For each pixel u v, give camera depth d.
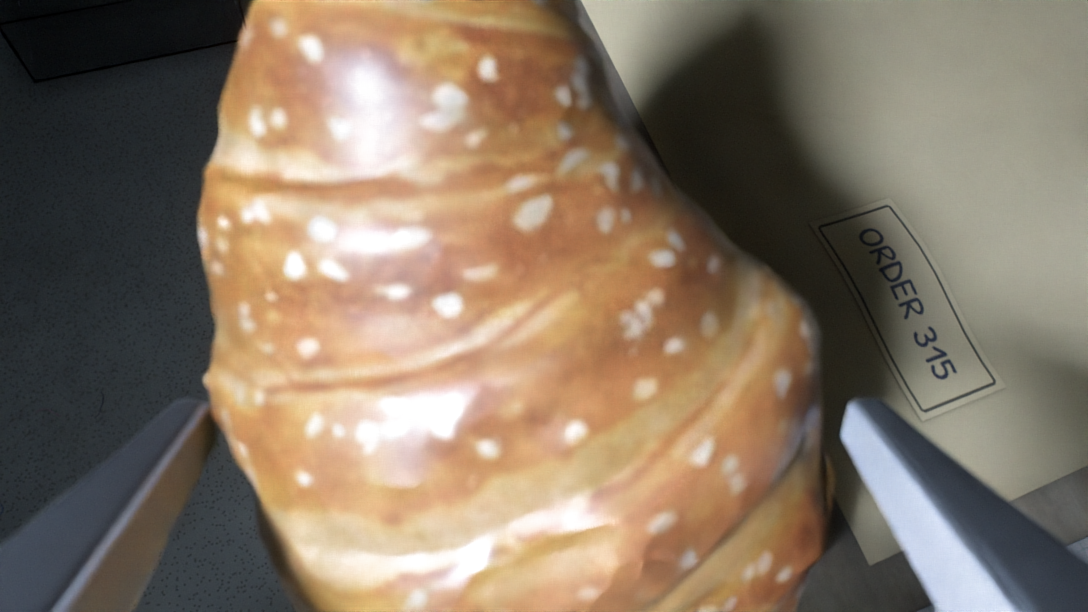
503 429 0.084
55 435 1.050
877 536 0.212
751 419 0.090
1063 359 0.234
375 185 0.082
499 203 0.082
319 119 0.082
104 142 1.238
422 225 0.081
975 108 0.270
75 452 1.045
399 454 0.085
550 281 0.085
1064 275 0.246
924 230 0.246
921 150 0.259
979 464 0.218
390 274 0.082
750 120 0.254
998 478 0.220
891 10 0.284
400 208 0.081
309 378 0.089
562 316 0.085
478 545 0.087
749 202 0.243
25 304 1.116
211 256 0.094
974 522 0.088
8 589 0.075
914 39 0.280
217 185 0.091
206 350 1.127
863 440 0.109
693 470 0.087
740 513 0.092
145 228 1.189
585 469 0.085
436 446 0.084
